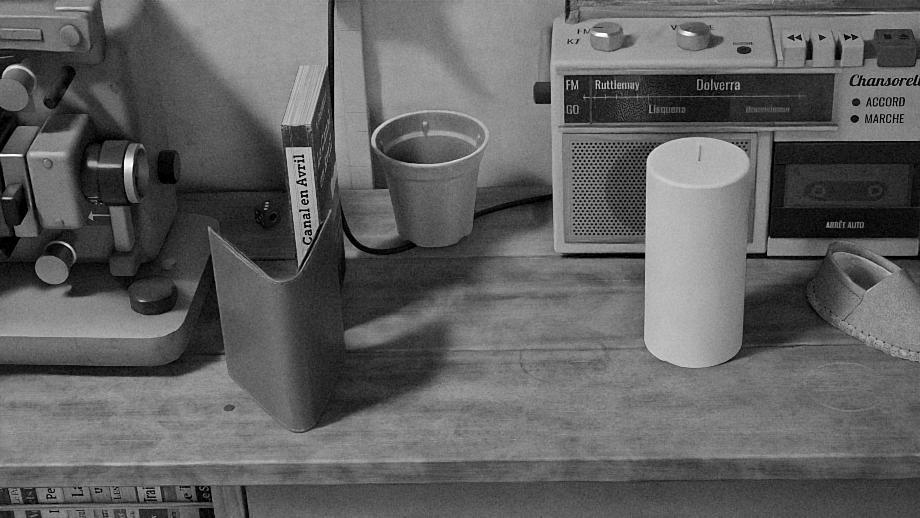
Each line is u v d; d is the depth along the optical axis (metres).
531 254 1.456
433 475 1.244
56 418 1.296
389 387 1.310
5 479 1.260
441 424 1.270
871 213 1.397
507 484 1.264
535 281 1.420
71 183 1.264
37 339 1.316
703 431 1.250
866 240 1.412
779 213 1.403
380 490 1.271
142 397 1.313
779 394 1.282
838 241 1.361
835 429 1.246
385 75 1.513
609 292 1.403
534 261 1.445
